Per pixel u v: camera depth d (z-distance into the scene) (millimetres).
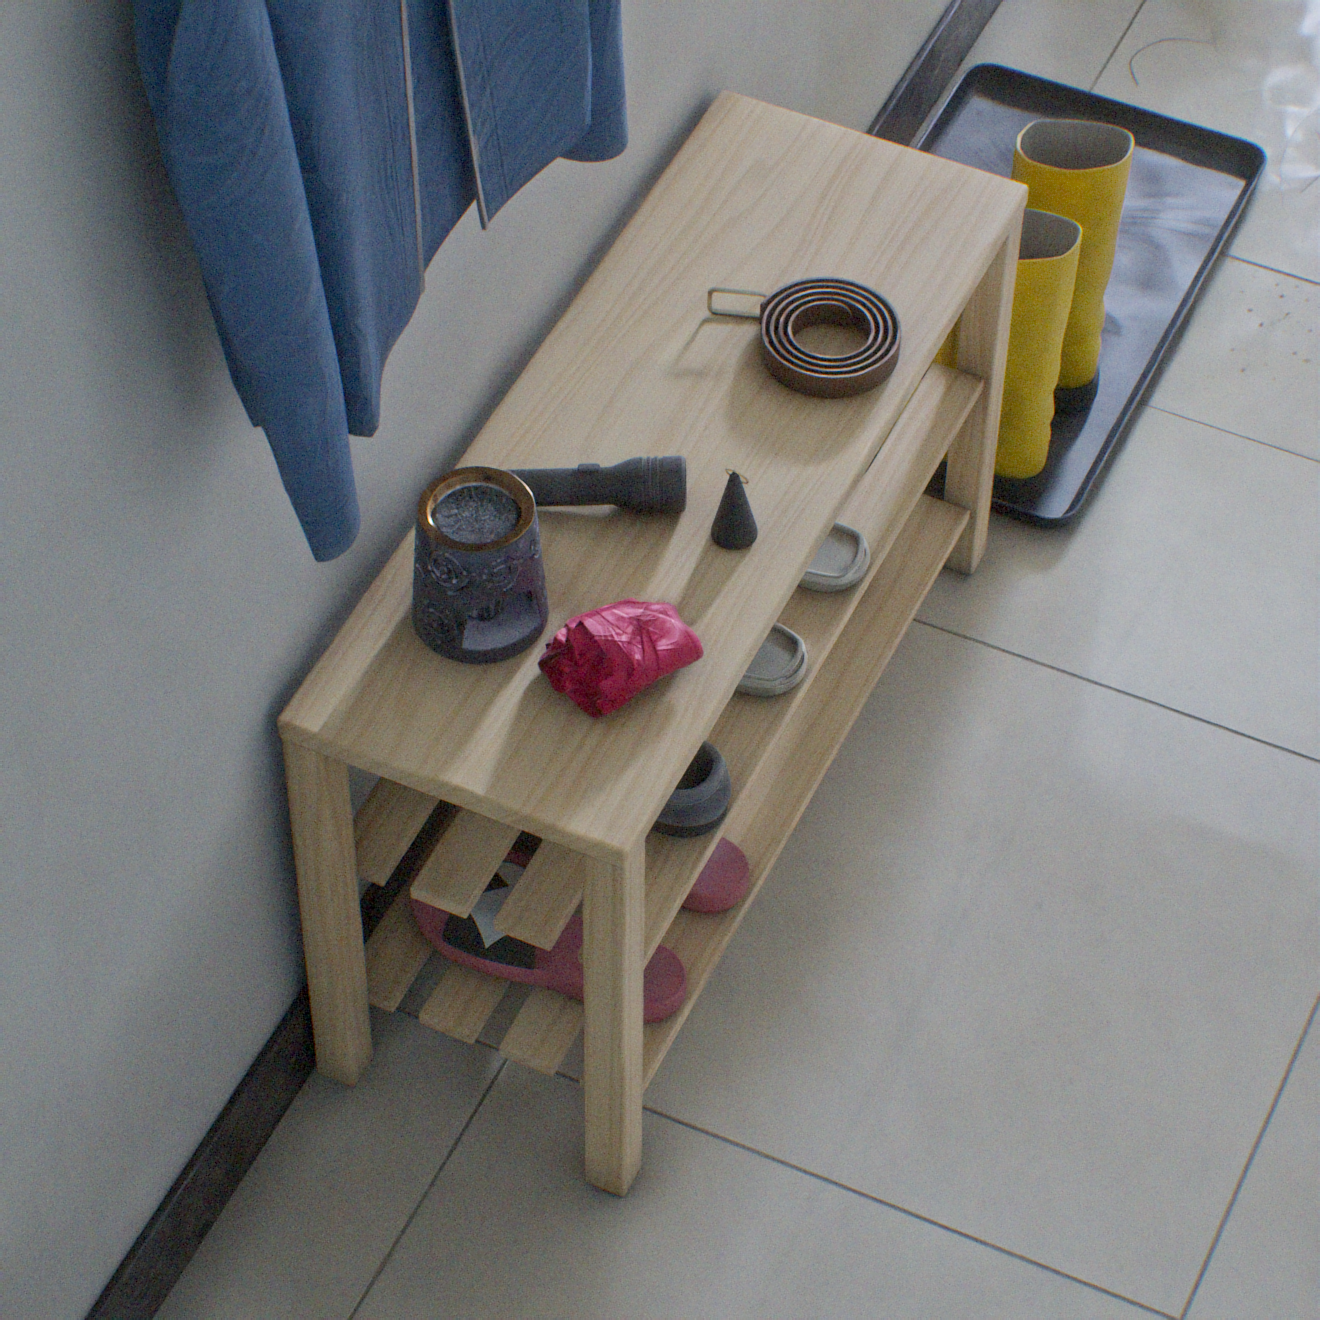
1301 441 3537
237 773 2683
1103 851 3199
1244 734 3291
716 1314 2886
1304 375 3597
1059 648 3355
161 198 2251
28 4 2018
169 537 2431
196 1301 2887
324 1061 3013
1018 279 3251
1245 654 3354
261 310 2214
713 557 2799
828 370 2900
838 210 3063
